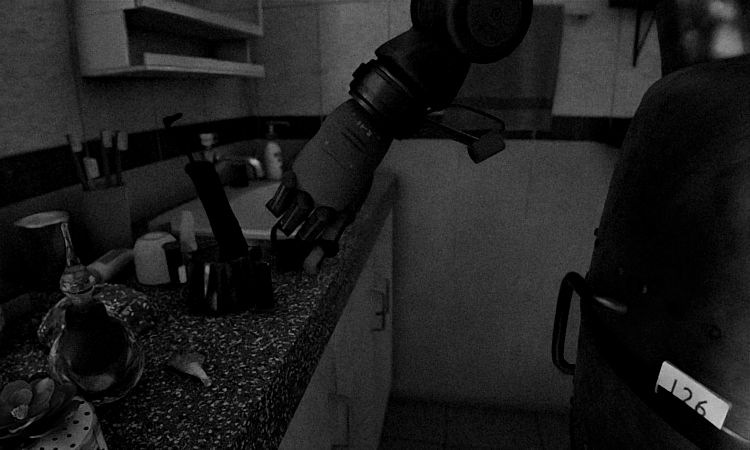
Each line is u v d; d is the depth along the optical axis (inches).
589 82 41.79
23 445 8.01
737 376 7.21
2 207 21.15
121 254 22.26
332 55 46.04
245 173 50.34
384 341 47.68
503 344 52.79
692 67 10.59
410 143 47.36
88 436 8.90
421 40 11.09
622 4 37.35
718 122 7.92
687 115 8.84
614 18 39.41
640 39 39.48
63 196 25.32
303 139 49.64
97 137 27.84
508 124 41.25
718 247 7.67
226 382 13.80
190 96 38.50
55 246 20.94
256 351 15.50
